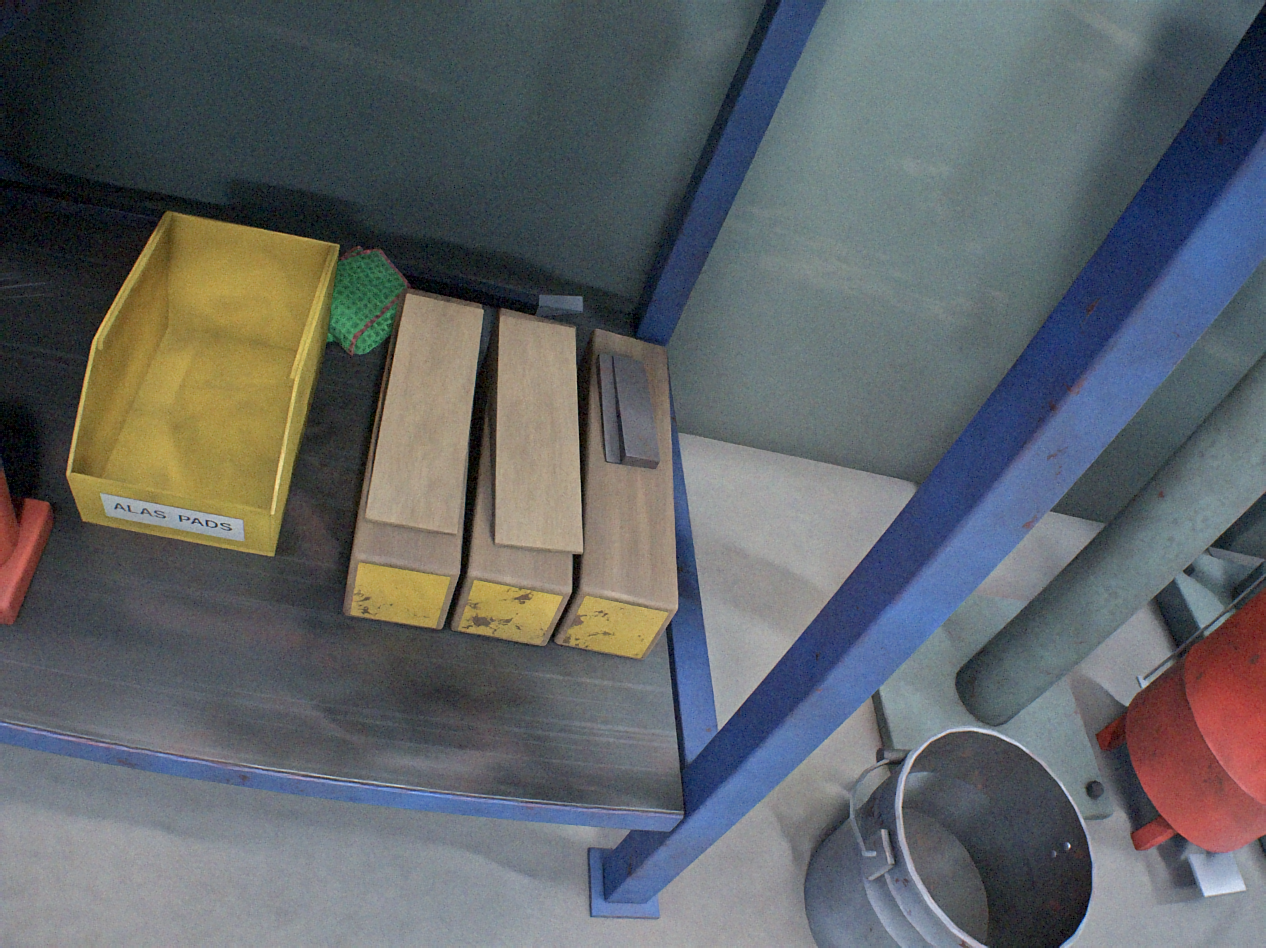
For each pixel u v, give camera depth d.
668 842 0.649
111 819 0.658
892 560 0.442
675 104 0.883
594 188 0.948
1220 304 0.306
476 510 0.650
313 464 0.721
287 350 0.792
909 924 0.674
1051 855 0.765
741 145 0.831
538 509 0.655
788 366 1.147
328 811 0.733
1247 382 0.714
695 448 1.210
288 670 0.595
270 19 0.783
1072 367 0.338
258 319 0.766
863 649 0.463
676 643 0.728
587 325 0.968
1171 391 1.217
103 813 0.659
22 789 0.644
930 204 0.981
